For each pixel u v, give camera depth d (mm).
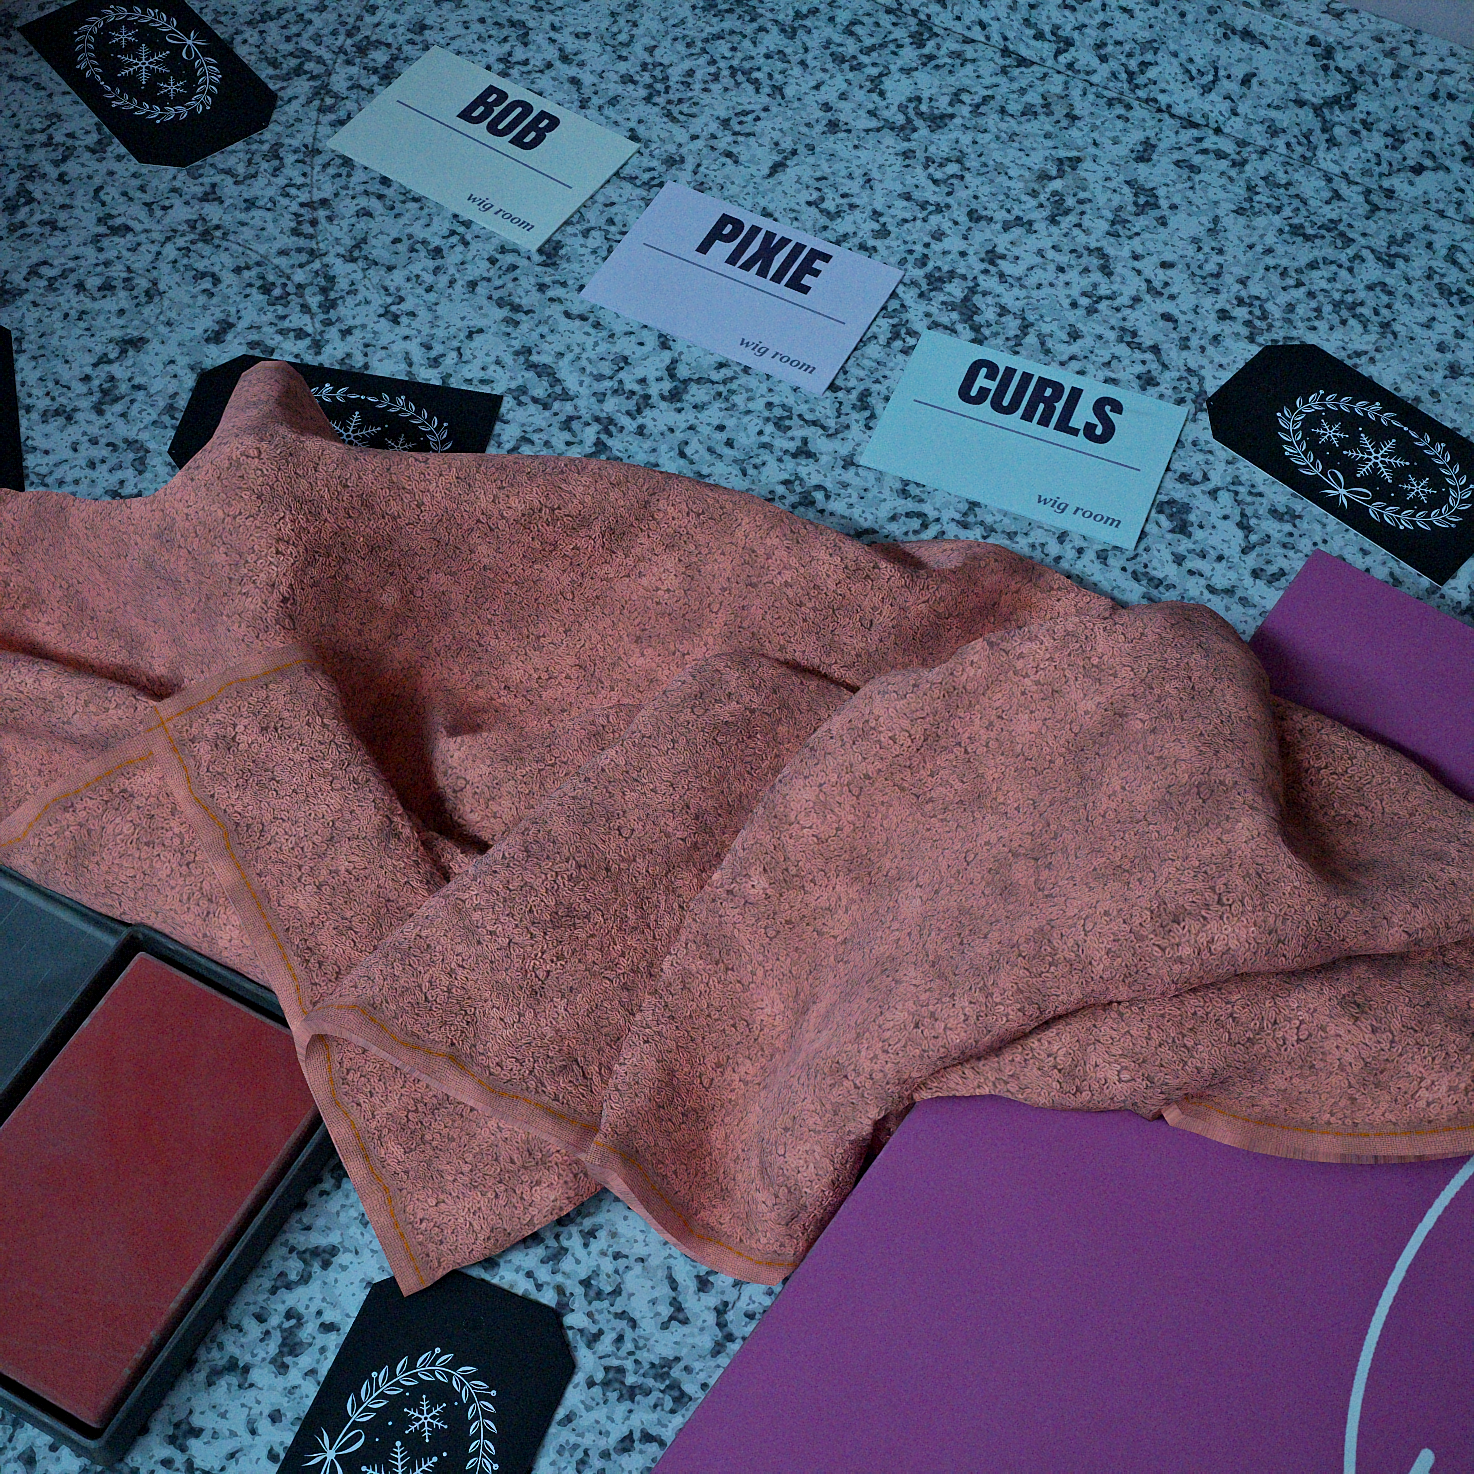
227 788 583
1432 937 526
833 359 718
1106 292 736
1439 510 691
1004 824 555
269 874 576
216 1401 543
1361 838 558
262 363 655
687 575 629
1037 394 711
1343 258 746
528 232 744
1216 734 538
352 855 580
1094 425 705
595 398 709
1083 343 725
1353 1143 524
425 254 740
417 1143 559
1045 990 520
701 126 774
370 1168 557
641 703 630
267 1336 552
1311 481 696
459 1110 560
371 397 707
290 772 585
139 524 604
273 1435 539
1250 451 702
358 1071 561
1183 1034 523
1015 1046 531
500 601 631
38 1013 593
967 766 566
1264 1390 504
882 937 554
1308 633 613
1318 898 518
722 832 594
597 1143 546
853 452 700
